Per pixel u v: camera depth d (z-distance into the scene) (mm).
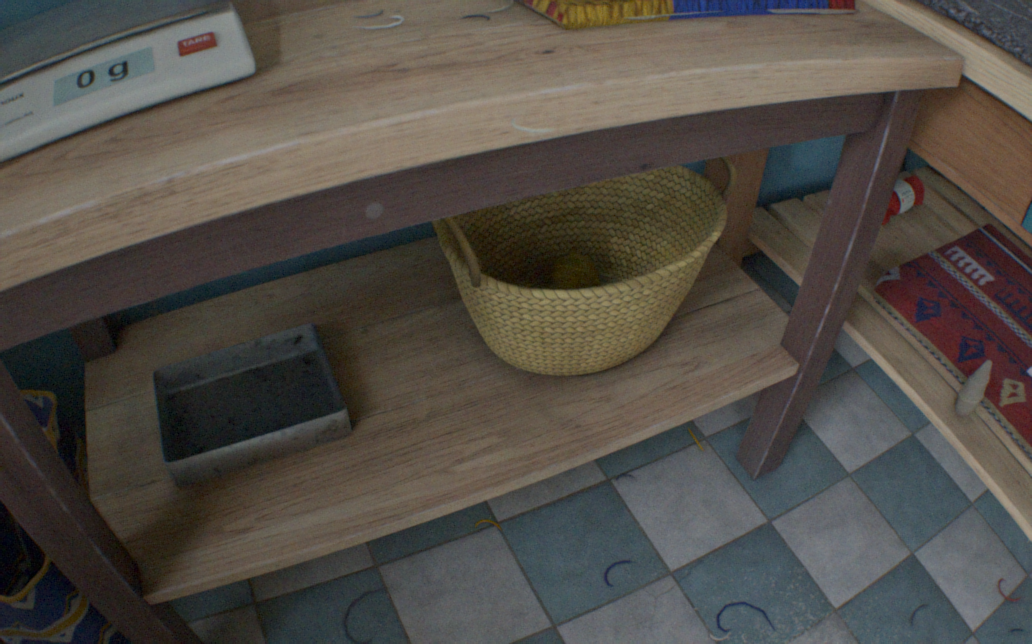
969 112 729
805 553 1056
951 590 975
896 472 1168
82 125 427
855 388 1324
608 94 486
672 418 907
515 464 851
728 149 642
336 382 873
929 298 1097
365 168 443
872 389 1323
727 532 1092
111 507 770
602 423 899
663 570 1045
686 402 926
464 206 558
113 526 750
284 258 515
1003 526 1057
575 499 1143
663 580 1031
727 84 525
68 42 461
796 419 1078
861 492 1140
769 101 557
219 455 796
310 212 500
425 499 811
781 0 631
